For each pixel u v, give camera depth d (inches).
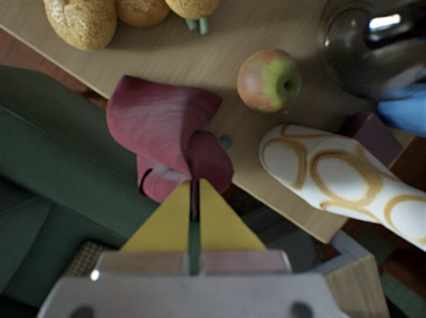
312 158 9.98
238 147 14.70
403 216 6.79
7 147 17.89
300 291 2.97
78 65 12.38
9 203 18.52
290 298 2.88
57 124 19.51
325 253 54.45
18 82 21.57
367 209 7.99
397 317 52.40
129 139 9.76
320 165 9.60
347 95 14.91
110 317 2.63
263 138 14.57
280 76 11.36
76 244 27.75
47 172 18.73
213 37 12.99
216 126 14.19
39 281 27.81
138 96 12.71
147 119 10.31
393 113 14.07
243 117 14.29
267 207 43.43
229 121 14.23
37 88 23.21
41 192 19.35
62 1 10.25
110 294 2.86
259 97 11.75
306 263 41.65
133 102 12.51
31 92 21.47
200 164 6.48
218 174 6.64
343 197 8.66
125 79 12.60
